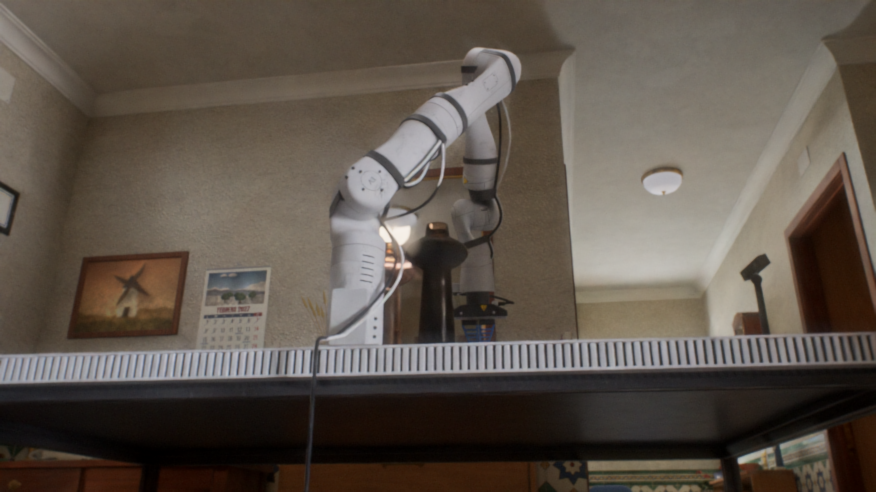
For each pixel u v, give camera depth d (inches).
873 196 117.15
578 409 59.89
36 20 120.27
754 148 161.80
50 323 126.03
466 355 41.44
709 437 79.18
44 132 129.56
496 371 40.85
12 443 67.35
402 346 41.97
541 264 116.90
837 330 150.93
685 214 196.00
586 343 41.01
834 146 130.76
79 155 138.94
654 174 171.16
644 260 229.88
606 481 237.70
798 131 148.28
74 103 137.89
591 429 72.32
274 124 135.32
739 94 141.52
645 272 240.77
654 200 187.51
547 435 77.00
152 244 129.16
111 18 119.85
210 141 135.98
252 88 137.50
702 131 154.76
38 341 124.90
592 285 253.62
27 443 67.80
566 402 56.48
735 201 188.23
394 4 116.84
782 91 140.58
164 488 96.60
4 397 44.95
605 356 40.70
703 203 189.34
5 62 121.09
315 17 119.76
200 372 42.65
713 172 172.74
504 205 121.91
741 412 61.75
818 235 159.25
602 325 257.78
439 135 52.07
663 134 155.90
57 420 65.15
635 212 194.65
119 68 132.91
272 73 134.52
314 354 40.81
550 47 127.45
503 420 65.99
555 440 81.52
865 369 40.76
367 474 97.23
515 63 57.77
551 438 79.65
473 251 61.04
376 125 131.89
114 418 64.05
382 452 88.61
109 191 134.98
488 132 60.33
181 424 67.92
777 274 168.09
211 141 135.95
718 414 62.82
